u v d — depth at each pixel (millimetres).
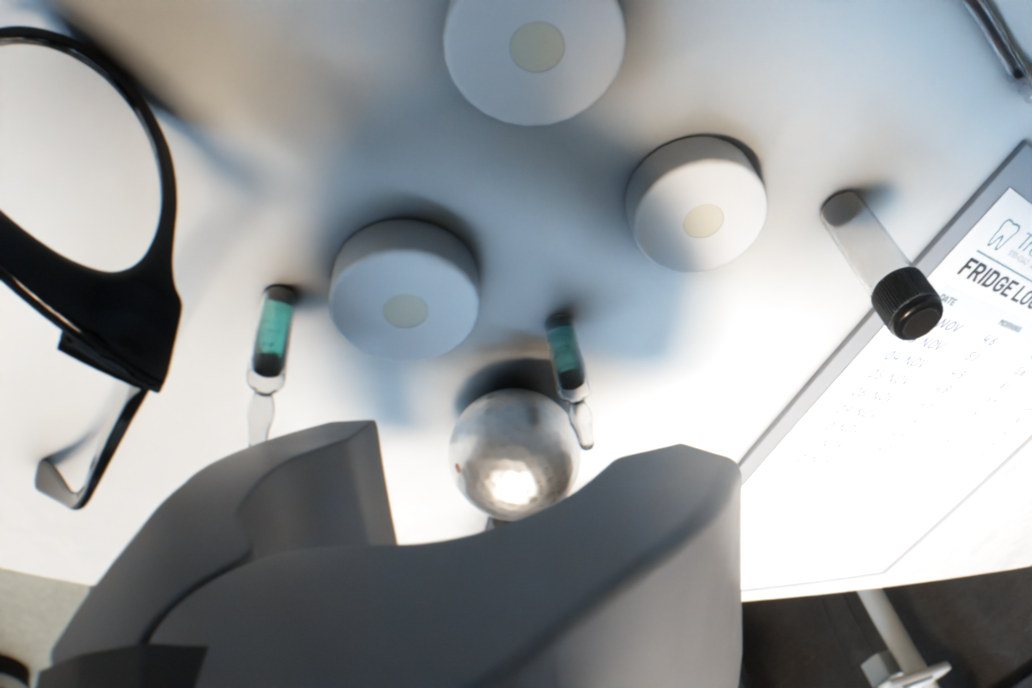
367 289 129
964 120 226
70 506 82
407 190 133
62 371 87
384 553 73
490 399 175
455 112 129
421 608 66
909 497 427
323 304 135
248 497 73
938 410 361
